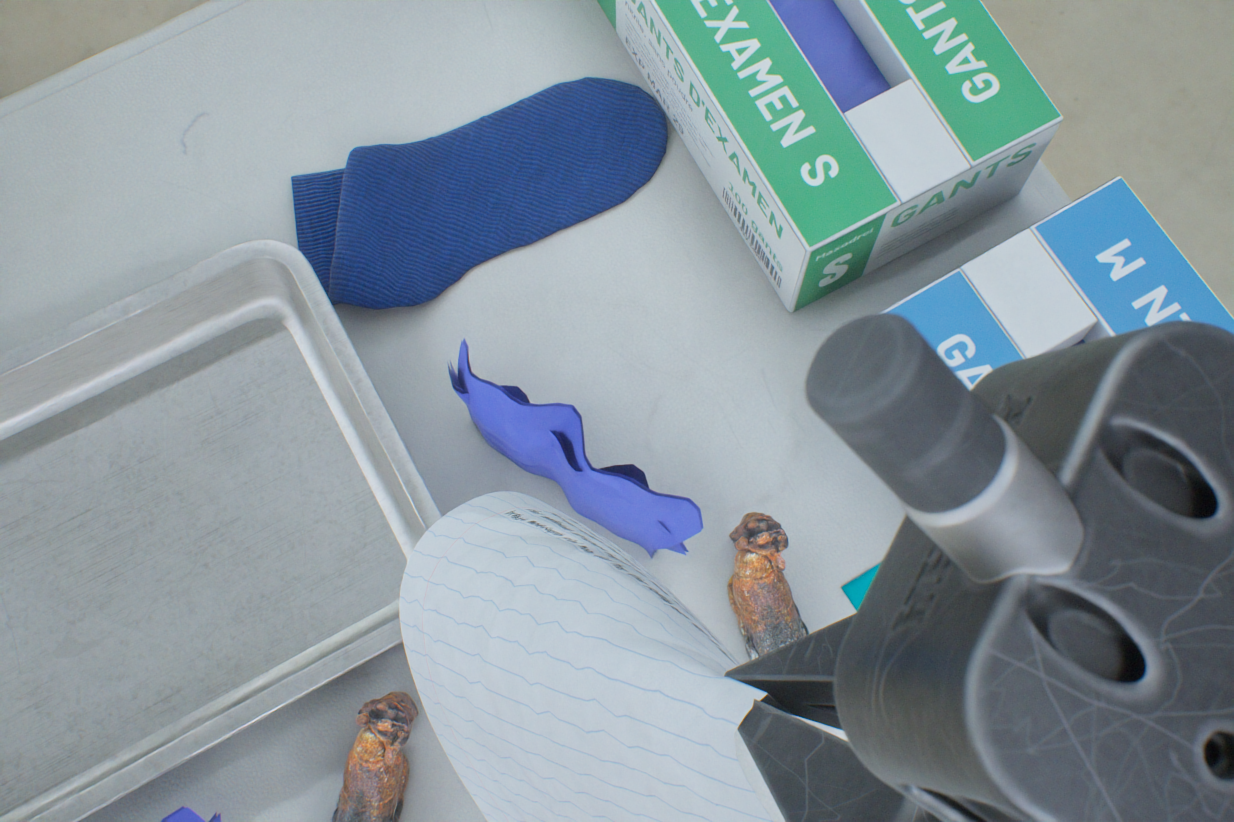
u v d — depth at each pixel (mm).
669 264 712
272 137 734
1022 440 140
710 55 661
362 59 746
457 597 429
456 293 708
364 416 659
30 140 733
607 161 725
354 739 646
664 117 732
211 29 752
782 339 700
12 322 705
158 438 683
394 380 695
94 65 747
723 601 662
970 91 654
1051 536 127
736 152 658
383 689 652
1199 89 1561
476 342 700
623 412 689
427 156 724
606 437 686
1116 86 1564
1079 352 142
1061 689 127
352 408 676
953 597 134
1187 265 629
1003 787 124
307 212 715
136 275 712
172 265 713
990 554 126
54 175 728
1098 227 634
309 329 692
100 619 659
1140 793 128
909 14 666
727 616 660
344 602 660
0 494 676
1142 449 135
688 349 699
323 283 706
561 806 394
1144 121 1551
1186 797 129
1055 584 128
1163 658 131
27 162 730
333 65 745
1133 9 1590
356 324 704
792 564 667
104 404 688
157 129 735
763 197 653
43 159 730
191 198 724
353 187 707
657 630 336
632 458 683
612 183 721
